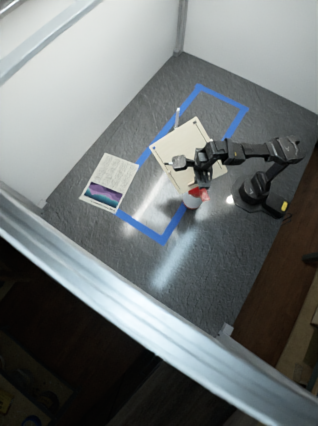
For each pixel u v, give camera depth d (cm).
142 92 143.9
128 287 28.5
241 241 111.8
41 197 114.9
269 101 142.0
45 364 167.0
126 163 126.4
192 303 102.3
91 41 88.7
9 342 161.6
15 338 173.0
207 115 137.7
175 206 118.0
